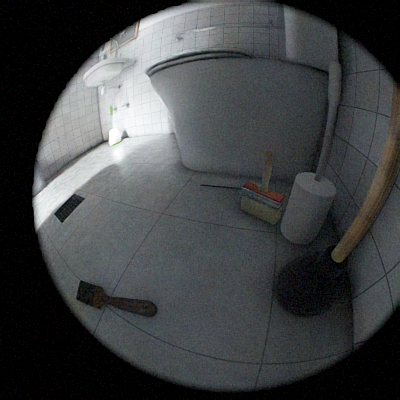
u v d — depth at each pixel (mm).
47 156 575
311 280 180
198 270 276
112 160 766
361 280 188
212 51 281
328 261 167
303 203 278
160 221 379
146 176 577
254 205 391
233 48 274
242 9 451
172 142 962
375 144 201
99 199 440
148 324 165
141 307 182
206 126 476
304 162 504
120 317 157
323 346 125
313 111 368
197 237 345
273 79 313
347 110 299
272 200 348
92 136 1150
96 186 516
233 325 186
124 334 130
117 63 614
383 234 165
